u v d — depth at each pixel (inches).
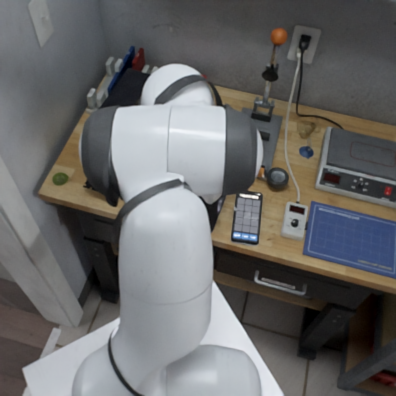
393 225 47.55
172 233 17.86
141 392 21.58
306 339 68.11
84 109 56.49
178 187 19.30
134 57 55.63
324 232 46.71
